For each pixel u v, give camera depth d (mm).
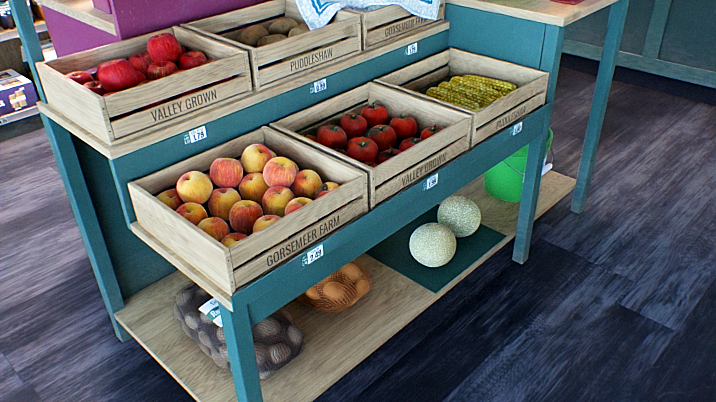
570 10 1674
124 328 1816
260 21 1852
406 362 1737
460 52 1879
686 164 2638
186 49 1561
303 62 1525
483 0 1785
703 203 2379
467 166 1563
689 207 2358
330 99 1592
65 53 1887
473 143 1539
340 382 1682
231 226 1233
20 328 1897
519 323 1855
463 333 1826
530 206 1961
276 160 1295
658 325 1832
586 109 3141
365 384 1674
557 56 1697
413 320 1879
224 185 1295
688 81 3126
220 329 1536
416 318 1886
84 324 1904
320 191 1269
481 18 1802
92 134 1279
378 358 1752
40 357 1792
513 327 1842
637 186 2498
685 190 2462
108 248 1718
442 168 1441
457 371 1704
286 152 1426
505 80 1805
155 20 1605
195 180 1233
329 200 1203
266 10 1753
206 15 1710
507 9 1728
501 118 1599
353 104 1662
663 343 1770
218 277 1110
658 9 3087
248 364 1204
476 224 1971
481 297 1958
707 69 3047
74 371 1743
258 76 1438
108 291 1726
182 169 1330
